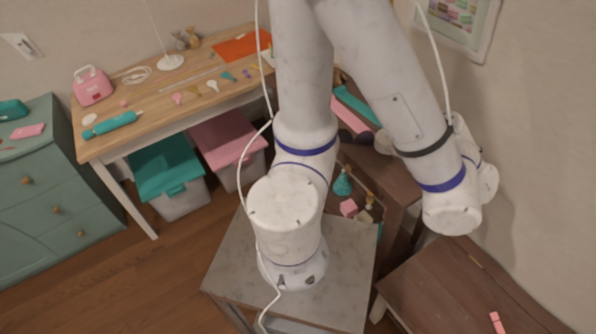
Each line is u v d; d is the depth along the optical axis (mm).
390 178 1017
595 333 943
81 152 1268
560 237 860
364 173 1053
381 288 1117
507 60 787
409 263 1170
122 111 1431
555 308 993
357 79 423
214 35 1864
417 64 413
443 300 1068
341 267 842
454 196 527
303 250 697
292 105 638
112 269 1717
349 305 777
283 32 527
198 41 1773
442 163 490
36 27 1353
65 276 1688
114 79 1631
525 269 1034
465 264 1147
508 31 743
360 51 381
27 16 1323
